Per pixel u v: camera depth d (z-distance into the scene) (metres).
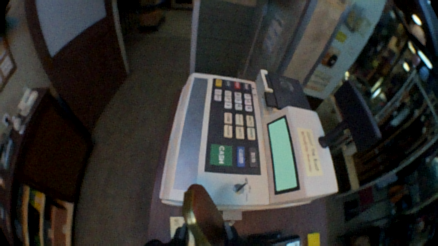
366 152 1.064
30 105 0.421
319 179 0.262
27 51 0.325
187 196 0.154
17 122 0.274
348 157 1.334
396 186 0.635
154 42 2.573
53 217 0.514
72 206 0.788
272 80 0.448
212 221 0.146
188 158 0.328
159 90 1.859
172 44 2.578
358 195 1.375
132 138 1.432
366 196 1.360
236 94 0.457
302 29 0.496
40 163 0.486
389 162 0.777
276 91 0.420
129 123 1.522
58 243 0.421
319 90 1.482
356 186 1.124
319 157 0.293
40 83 0.610
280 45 0.683
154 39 2.649
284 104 0.394
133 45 2.457
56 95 0.873
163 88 1.889
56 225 0.507
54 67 0.640
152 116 1.624
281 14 0.650
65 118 0.795
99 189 1.057
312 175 0.265
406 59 0.915
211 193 0.292
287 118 0.355
